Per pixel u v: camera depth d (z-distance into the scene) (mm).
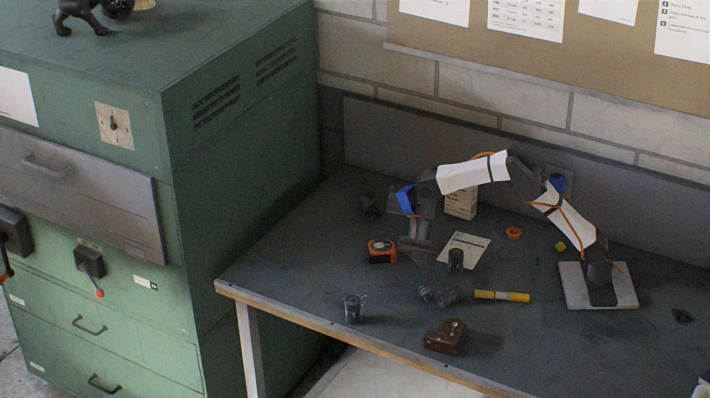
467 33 2566
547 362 2258
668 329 2343
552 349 2295
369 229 2724
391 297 2472
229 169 2642
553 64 2480
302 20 2762
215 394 2905
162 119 2328
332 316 2413
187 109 2398
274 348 3167
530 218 2757
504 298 2446
